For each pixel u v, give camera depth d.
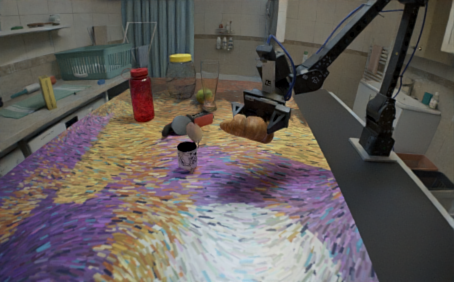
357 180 0.552
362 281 0.297
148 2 1.878
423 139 1.420
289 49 2.715
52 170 0.504
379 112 0.580
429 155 1.426
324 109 1.049
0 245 0.278
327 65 0.508
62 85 1.148
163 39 2.045
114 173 0.526
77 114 0.986
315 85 0.503
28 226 0.333
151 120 0.827
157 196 0.470
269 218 0.434
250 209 0.455
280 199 0.485
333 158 0.650
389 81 0.558
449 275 0.276
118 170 0.539
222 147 0.677
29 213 0.362
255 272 0.324
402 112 1.348
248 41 2.723
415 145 1.454
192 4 1.863
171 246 0.359
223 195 0.490
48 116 0.746
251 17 2.566
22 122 0.673
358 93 2.061
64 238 0.331
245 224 0.418
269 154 0.654
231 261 0.342
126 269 0.305
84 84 1.172
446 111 1.259
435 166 1.313
